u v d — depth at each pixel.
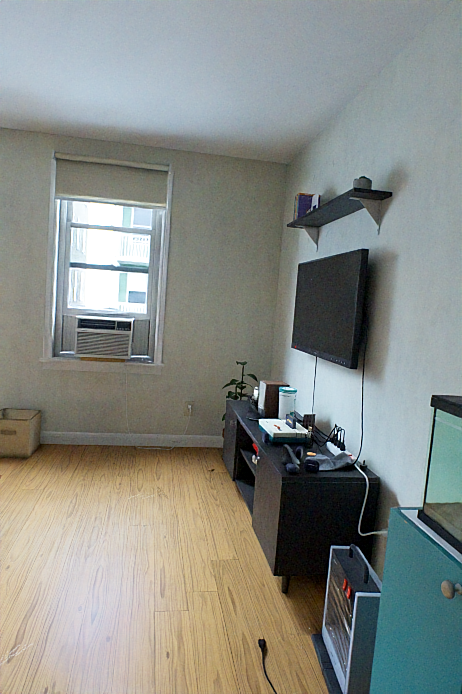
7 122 3.165
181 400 3.685
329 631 1.542
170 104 2.686
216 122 2.907
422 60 1.799
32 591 1.789
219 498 2.778
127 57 2.188
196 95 2.544
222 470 3.248
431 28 1.748
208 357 3.686
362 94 2.333
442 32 1.676
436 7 1.669
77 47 2.129
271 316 3.738
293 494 1.818
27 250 3.386
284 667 1.502
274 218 3.663
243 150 3.400
